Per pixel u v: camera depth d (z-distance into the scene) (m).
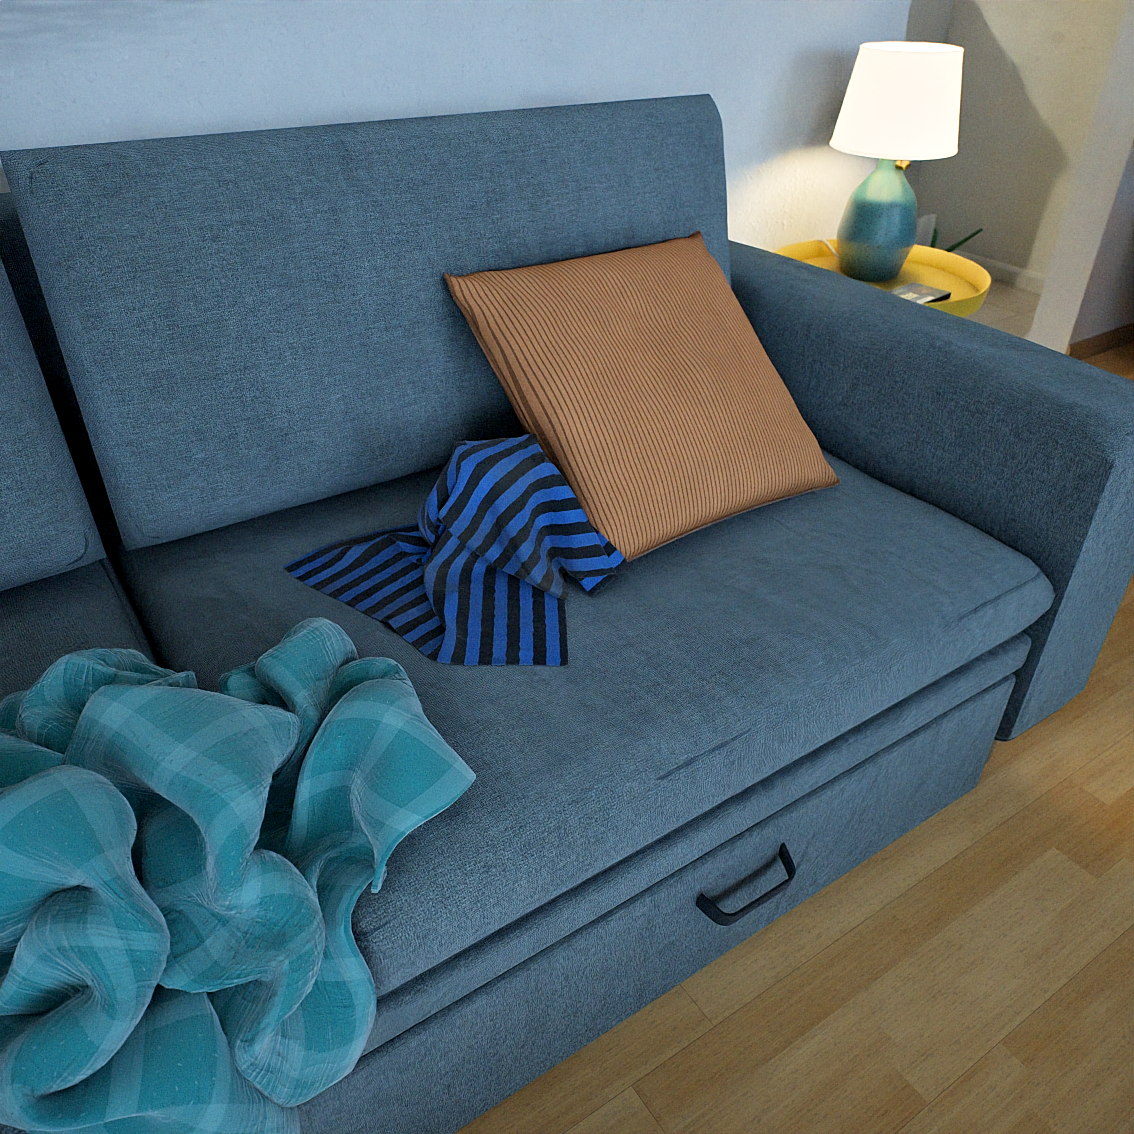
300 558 1.071
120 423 0.979
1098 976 1.125
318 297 1.034
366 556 1.061
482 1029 0.859
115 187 0.911
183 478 1.020
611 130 1.193
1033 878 1.241
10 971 0.589
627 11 1.439
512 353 1.063
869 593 1.028
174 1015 0.612
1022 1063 1.038
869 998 1.100
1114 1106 1.001
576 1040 0.979
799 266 1.452
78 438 1.113
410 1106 0.852
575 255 1.200
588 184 1.182
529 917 0.829
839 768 1.022
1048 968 1.133
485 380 1.179
